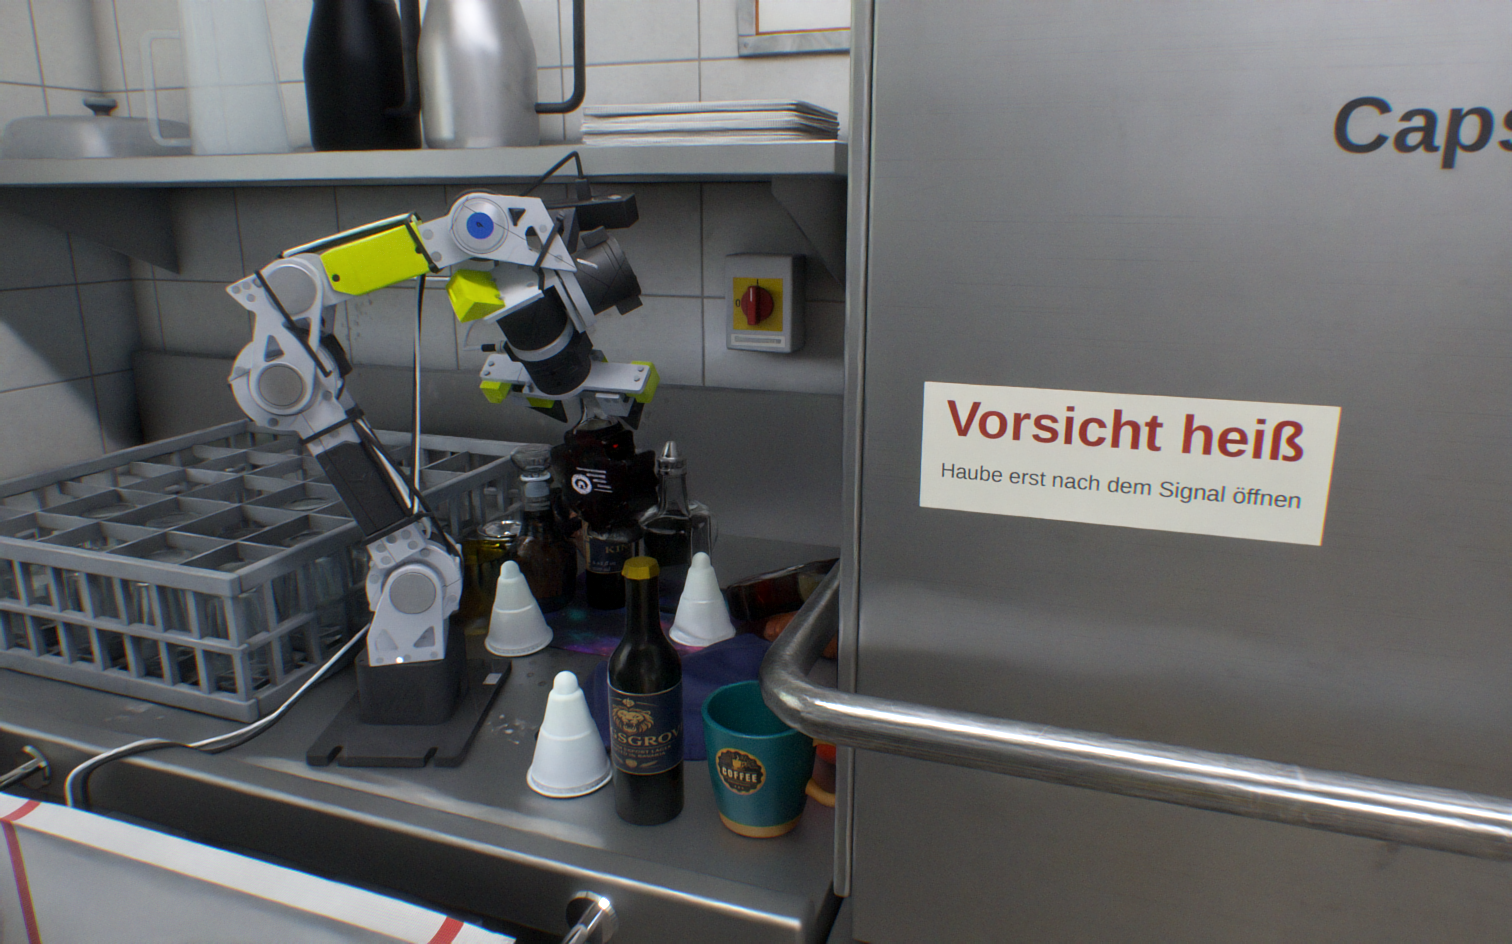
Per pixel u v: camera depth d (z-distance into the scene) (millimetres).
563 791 773
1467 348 451
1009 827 585
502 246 782
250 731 866
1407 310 456
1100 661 543
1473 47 424
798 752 703
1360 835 452
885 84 508
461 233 770
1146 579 524
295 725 877
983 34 487
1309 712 513
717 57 1257
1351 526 485
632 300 845
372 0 1164
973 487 543
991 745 498
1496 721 484
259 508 1083
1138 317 495
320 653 951
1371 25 435
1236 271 475
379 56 1164
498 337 1462
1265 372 482
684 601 1036
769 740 690
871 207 526
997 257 511
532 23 1328
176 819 790
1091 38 472
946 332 528
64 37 1533
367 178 1048
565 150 965
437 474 1228
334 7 1150
